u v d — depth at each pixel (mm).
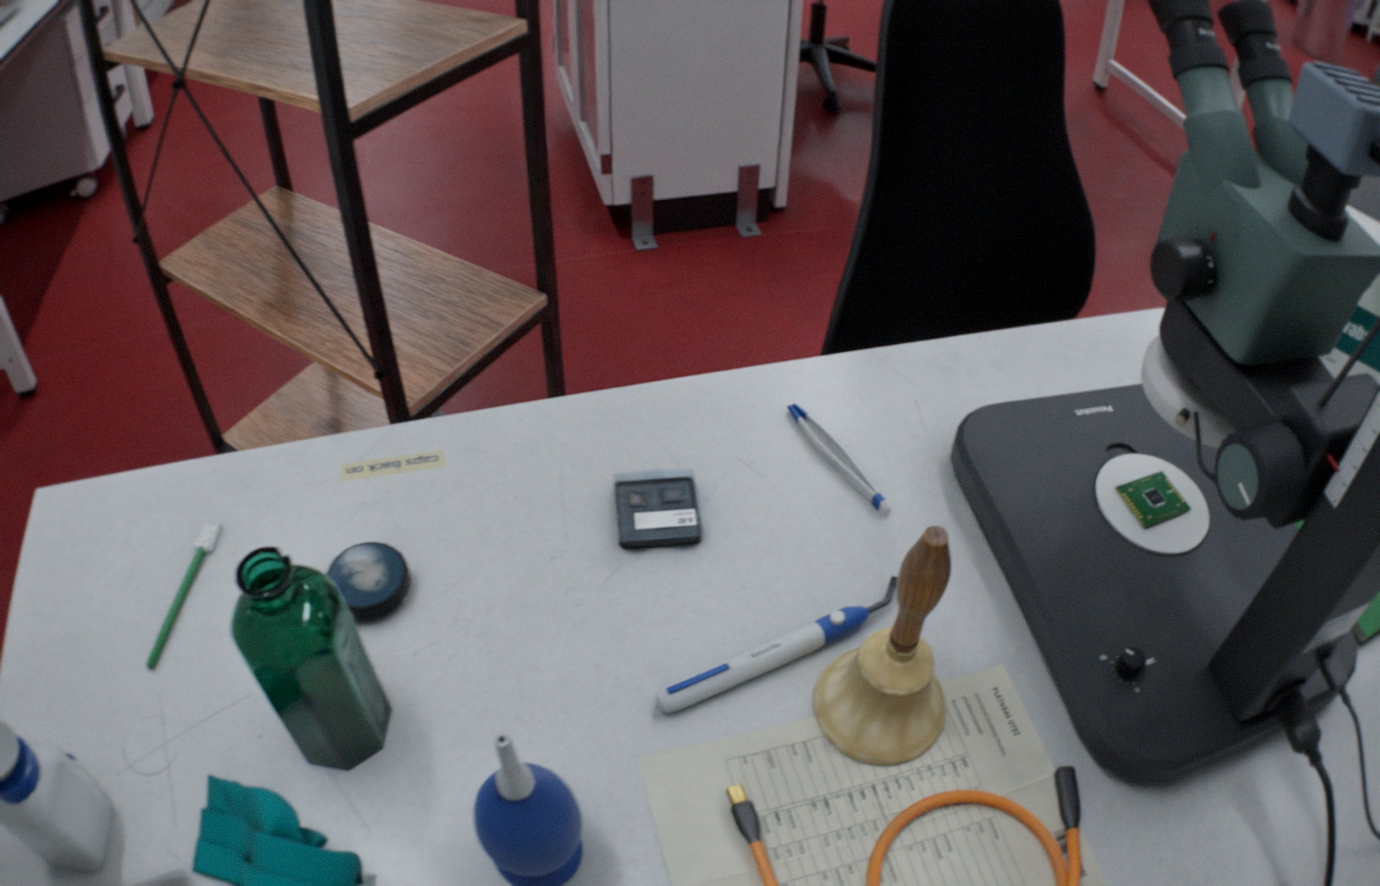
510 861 421
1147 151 2757
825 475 679
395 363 1012
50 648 545
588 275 2139
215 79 904
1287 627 436
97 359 1935
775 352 1951
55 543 613
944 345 787
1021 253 995
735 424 715
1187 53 436
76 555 606
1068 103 2978
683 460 688
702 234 2267
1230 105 430
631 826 490
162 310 1328
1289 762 491
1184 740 481
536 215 1143
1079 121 2873
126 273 2187
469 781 506
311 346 1145
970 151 892
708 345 1964
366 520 642
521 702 545
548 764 516
